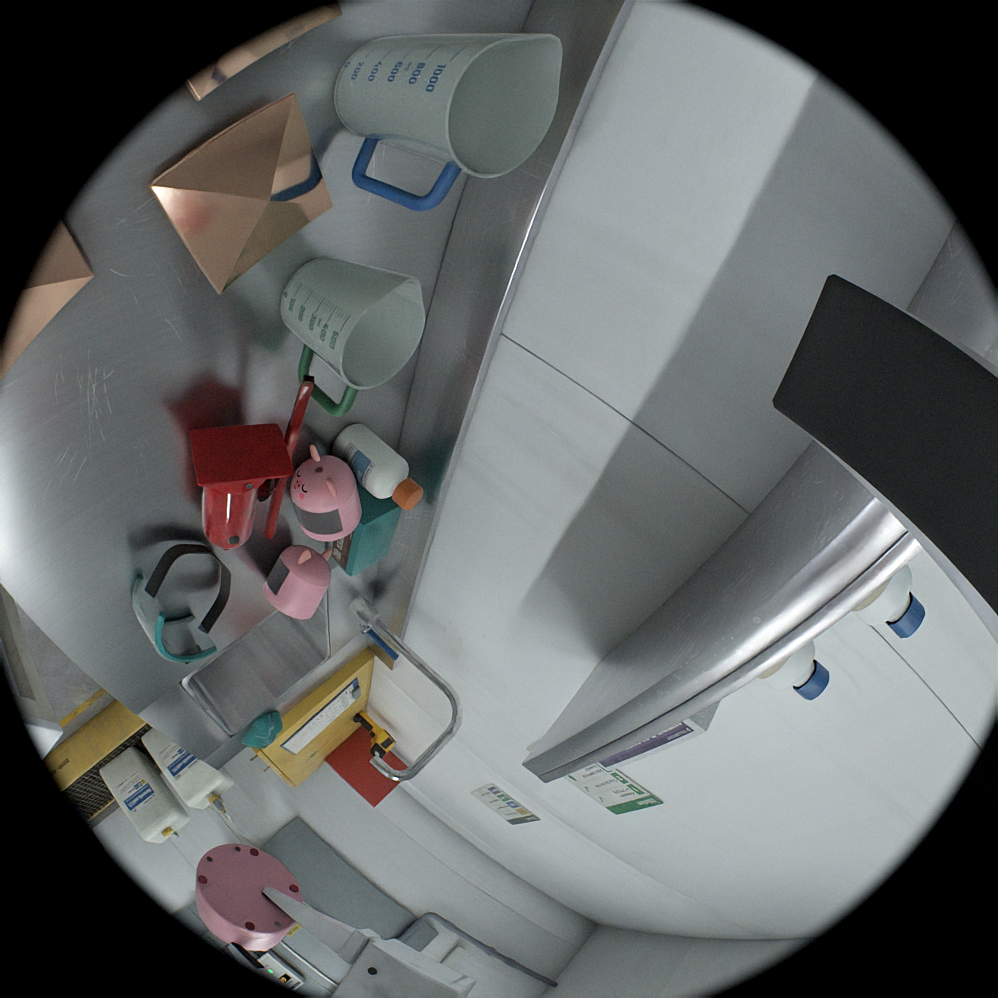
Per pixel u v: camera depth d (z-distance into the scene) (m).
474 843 2.181
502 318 0.512
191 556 0.463
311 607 0.620
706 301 0.383
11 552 0.224
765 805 0.646
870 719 0.448
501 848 1.883
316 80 0.218
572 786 1.020
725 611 0.309
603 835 1.096
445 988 0.161
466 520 0.745
